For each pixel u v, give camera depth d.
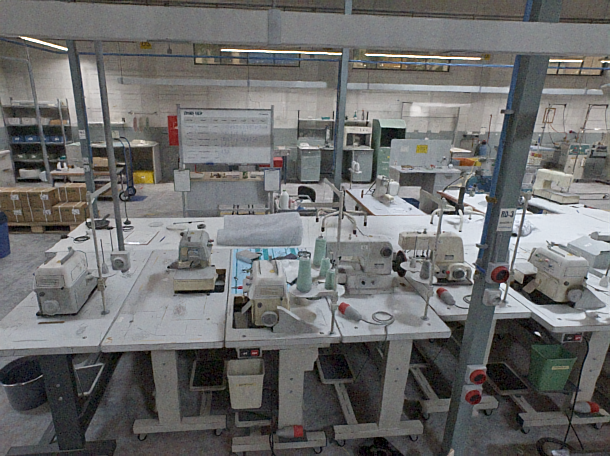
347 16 0.931
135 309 2.106
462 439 2.028
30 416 2.385
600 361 2.192
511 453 2.203
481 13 8.848
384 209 4.174
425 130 9.577
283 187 8.624
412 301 2.252
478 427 2.373
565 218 3.986
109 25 0.888
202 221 3.622
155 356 2.046
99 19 0.882
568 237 3.419
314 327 1.979
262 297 1.892
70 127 8.735
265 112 5.309
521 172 1.583
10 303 3.659
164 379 2.096
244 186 5.659
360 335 1.921
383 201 4.500
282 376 1.965
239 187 5.656
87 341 1.823
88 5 0.872
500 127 9.744
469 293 2.358
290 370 1.958
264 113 5.312
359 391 2.651
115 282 2.404
